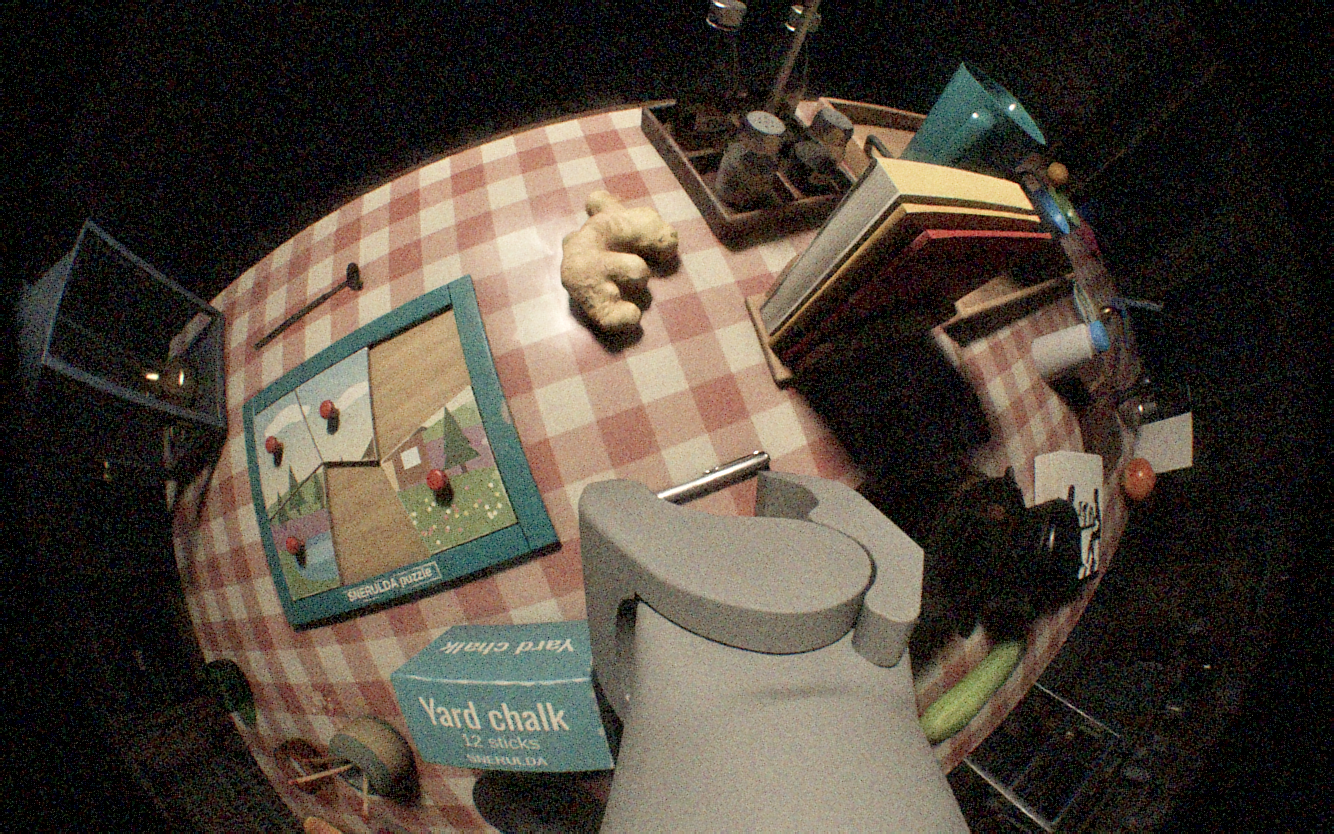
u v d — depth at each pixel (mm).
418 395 241
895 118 374
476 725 124
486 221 283
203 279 898
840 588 62
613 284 253
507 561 227
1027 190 395
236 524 188
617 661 95
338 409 222
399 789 153
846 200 153
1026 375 324
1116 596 1085
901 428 283
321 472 210
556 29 1492
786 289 233
